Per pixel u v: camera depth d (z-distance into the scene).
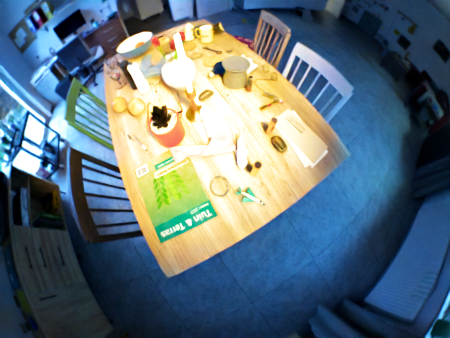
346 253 1.085
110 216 1.188
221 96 0.650
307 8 2.628
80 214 0.378
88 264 1.017
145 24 2.408
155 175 0.534
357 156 1.385
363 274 0.995
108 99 0.669
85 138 1.452
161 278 1.042
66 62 1.113
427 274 0.390
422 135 1.563
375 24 2.259
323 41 2.157
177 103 0.639
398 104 1.744
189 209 0.499
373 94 1.740
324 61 0.590
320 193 1.268
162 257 0.451
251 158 0.560
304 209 1.227
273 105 0.637
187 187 0.522
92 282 0.958
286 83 0.685
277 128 0.599
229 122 0.606
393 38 2.151
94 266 1.019
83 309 0.617
